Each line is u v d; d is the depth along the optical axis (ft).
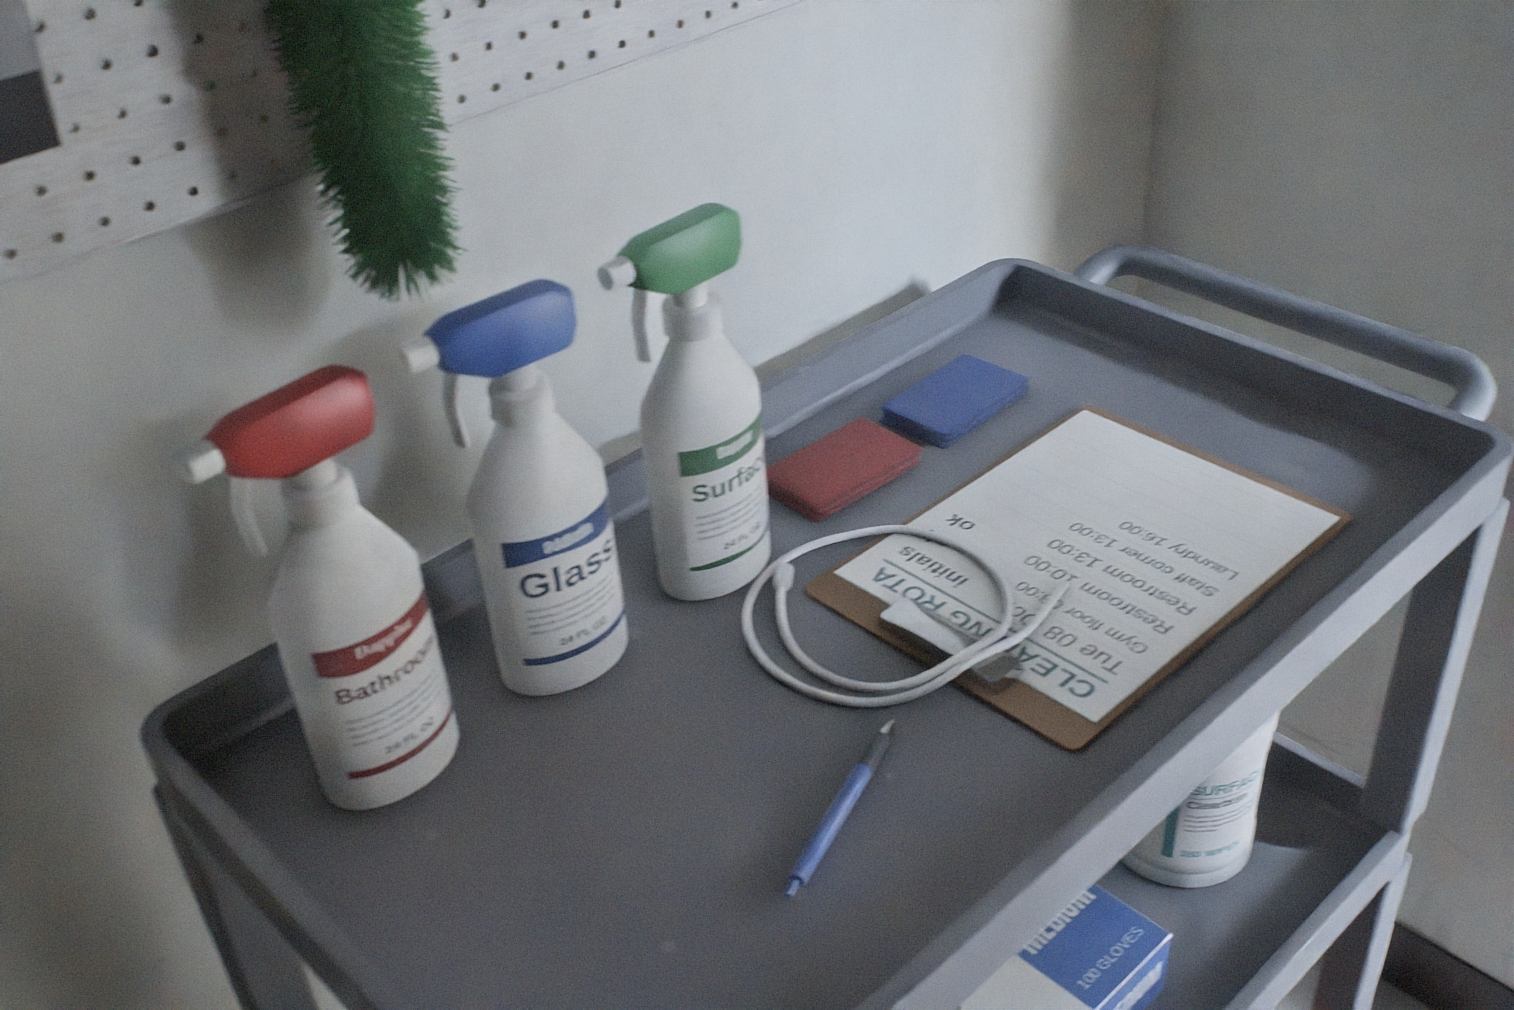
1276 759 4.405
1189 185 5.032
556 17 3.155
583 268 3.566
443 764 2.931
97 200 2.643
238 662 3.049
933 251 4.478
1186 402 3.885
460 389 3.452
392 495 3.435
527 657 3.031
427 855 2.769
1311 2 4.442
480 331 2.656
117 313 2.822
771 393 3.823
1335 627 3.016
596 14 3.222
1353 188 4.601
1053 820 2.748
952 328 4.254
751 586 3.365
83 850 3.230
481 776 2.928
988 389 3.907
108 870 3.294
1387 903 4.232
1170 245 5.195
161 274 2.852
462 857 2.760
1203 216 5.044
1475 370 3.683
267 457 2.436
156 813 3.324
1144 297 5.377
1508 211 4.281
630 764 2.930
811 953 2.538
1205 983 3.870
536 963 2.555
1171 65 4.883
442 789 2.905
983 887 2.631
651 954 2.556
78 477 2.895
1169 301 5.303
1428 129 4.349
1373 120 4.459
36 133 2.450
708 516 3.195
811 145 3.941
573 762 2.944
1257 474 3.584
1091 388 3.969
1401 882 4.251
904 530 3.455
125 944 3.404
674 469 3.120
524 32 3.120
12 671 2.956
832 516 3.566
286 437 2.451
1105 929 3.762
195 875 3.065
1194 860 4.053
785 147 3.877
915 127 4.202
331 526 2.591
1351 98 4.480
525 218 3.392
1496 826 5.248
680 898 2.651
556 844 2.772
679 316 2.995
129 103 2.616
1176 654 3.075
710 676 3.127
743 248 3.914
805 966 2.517
